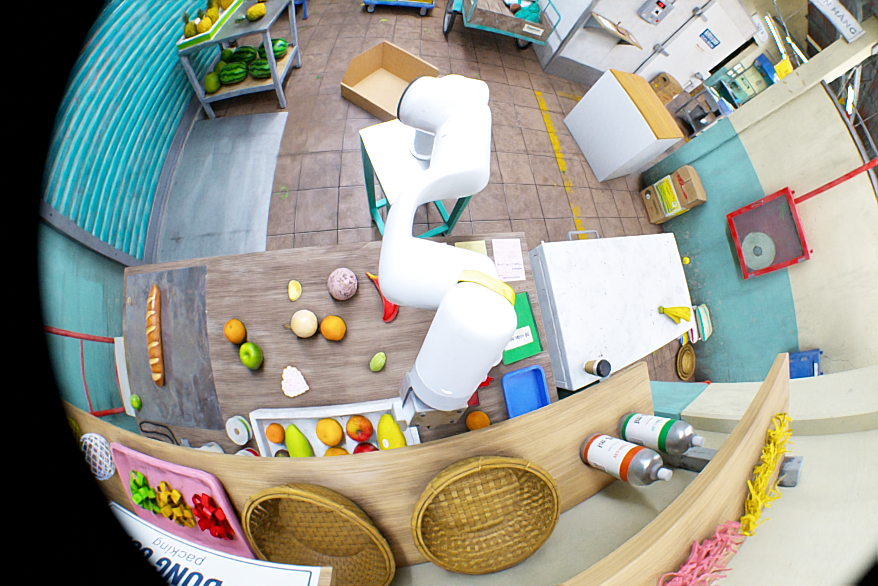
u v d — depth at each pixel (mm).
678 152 2450
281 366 541
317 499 176
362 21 1972
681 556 91
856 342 857
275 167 1344
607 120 2185
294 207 1359
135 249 492
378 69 1882
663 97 2960
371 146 842
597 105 2203
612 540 252
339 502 198
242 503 144
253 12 688
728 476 132
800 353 1342
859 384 187
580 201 2349
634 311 1120
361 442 562
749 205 1719
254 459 196
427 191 295
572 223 2232
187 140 911
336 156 1563
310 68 1609
